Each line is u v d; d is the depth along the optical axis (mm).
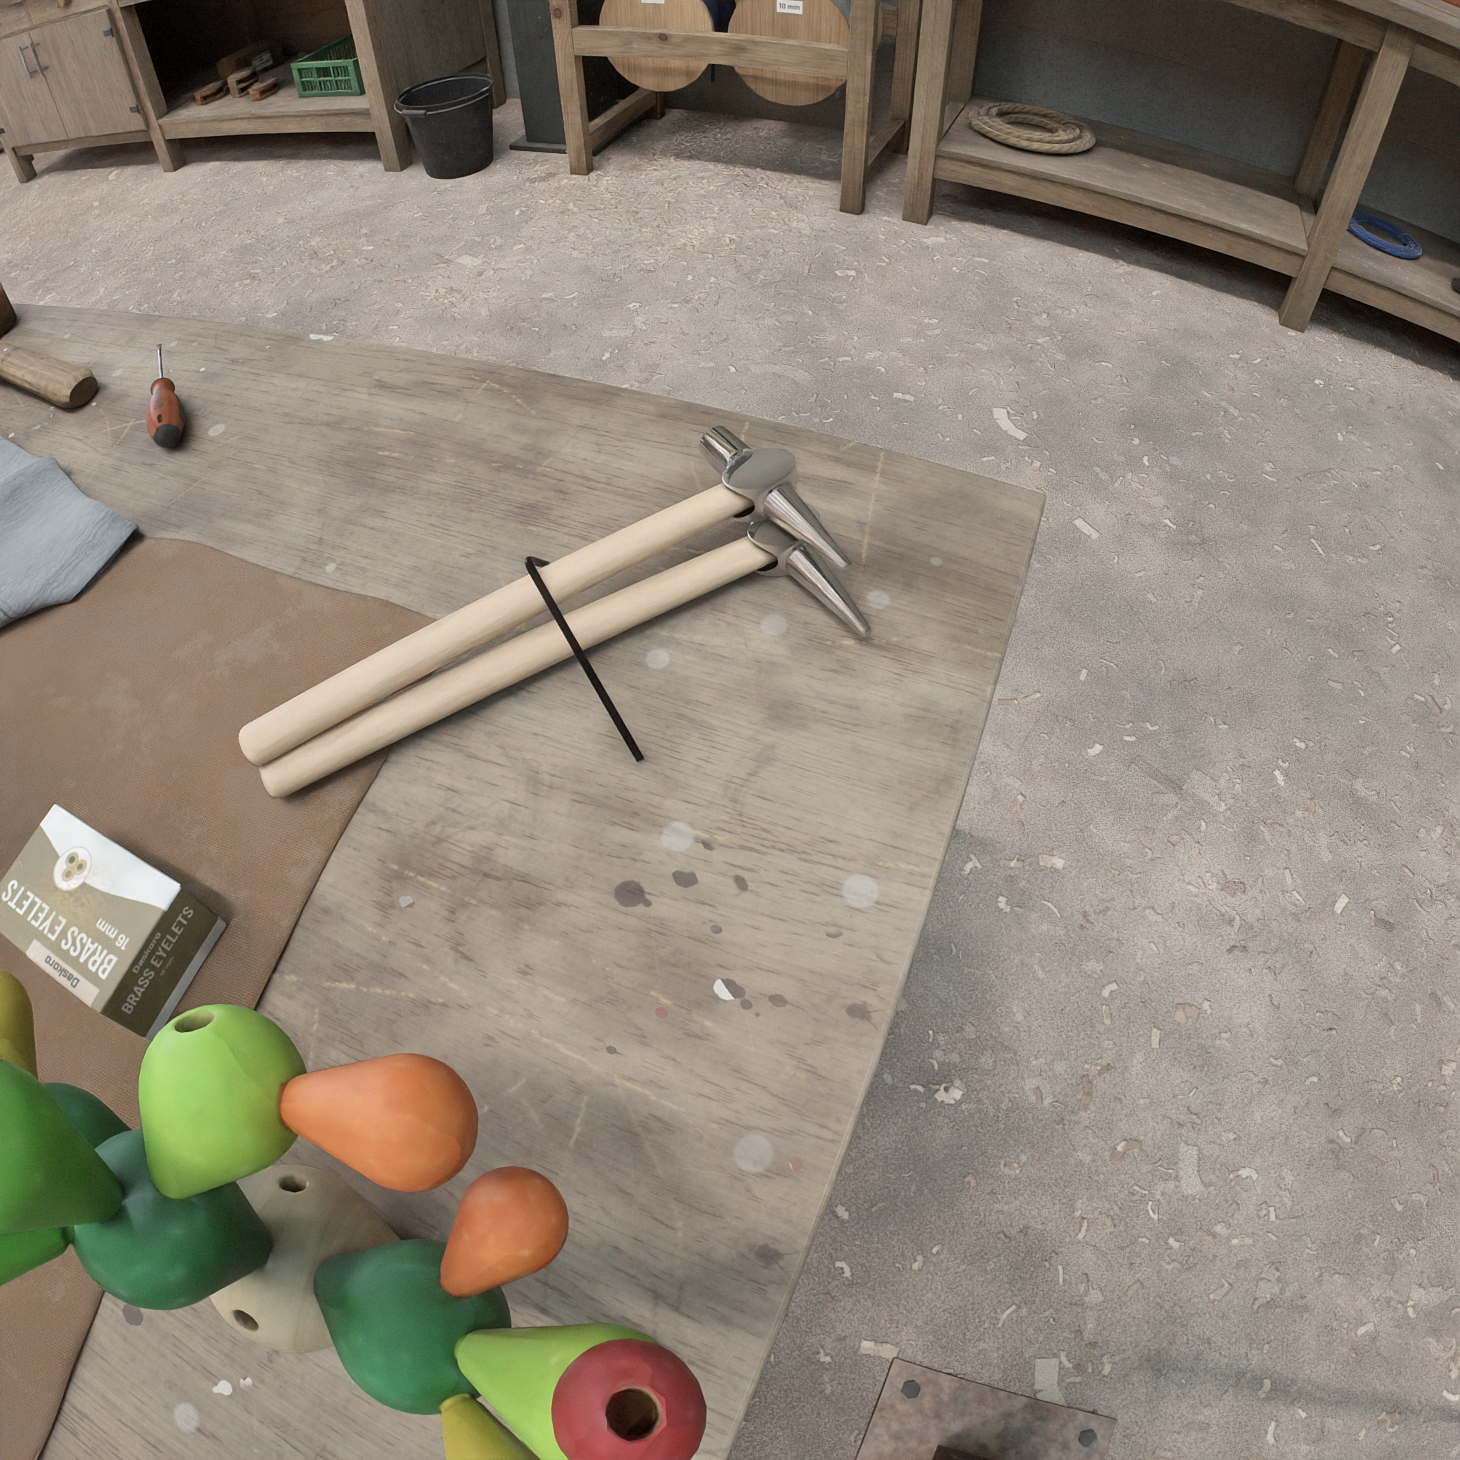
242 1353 271
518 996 354
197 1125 143
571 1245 302
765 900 377
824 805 401
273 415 563
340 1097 147
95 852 336
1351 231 1977
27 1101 132
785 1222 307
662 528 439
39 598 458
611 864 386
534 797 403
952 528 494
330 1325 189
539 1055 341
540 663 426
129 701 432
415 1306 181
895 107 2426
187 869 380
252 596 469
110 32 2272
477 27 2558
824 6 1931
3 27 2326
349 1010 349
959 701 431
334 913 372
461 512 503
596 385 566
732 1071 339
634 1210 310
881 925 371
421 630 409
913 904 376
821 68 1981
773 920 372
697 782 408
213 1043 150
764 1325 287
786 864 386
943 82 1925
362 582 475
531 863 386
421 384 573
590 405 555
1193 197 1997
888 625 456
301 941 364
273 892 375
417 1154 143
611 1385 121
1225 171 2125
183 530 504
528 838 392
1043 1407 868
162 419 537
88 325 661
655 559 481
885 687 435
